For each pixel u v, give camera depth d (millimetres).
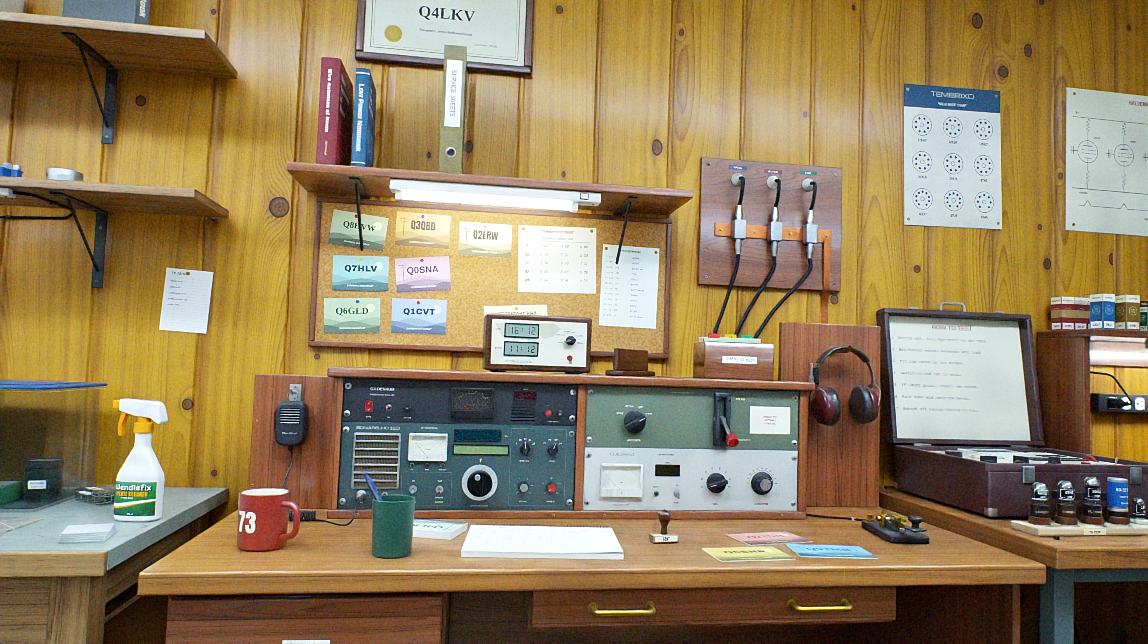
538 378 1584
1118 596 2135
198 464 1781
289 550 1261
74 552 1169
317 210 1834
